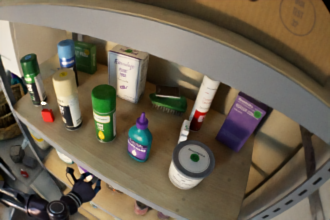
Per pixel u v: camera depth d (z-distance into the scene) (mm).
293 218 301
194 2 191
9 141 1094
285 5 131
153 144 604
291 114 159
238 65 165
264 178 835
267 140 701
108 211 832
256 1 150
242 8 165
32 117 620
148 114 689
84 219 1601
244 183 527
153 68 780
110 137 577
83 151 558
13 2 275
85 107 681
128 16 188
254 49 164
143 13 188
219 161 580
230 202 482
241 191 507
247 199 667
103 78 806
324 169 158
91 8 201
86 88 752
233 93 667
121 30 204
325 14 99
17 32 597
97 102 470
